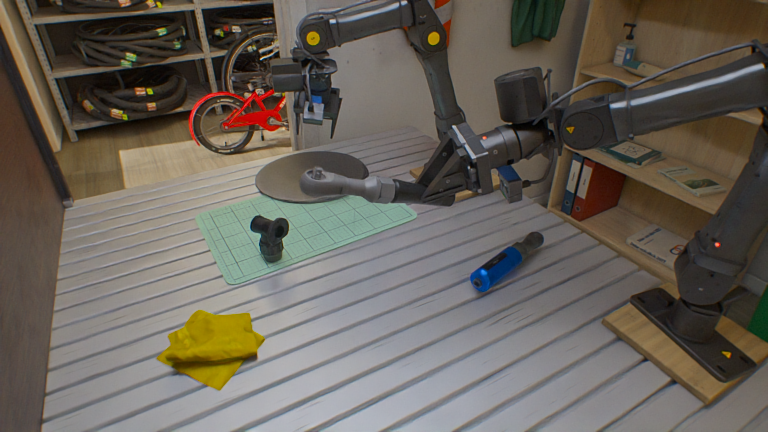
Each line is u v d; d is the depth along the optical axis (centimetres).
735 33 165.1
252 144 318.9
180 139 327.5
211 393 65.7
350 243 97.0
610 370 68.7
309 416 62.5
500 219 104.7
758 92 51.1
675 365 67.4
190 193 115.8
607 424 61.3
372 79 157.9
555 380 67.3
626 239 204.6
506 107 63.8
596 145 62.1
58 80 348.4
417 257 92.8
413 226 102.4
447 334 75.6
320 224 102.8
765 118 52.4
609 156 197.2
